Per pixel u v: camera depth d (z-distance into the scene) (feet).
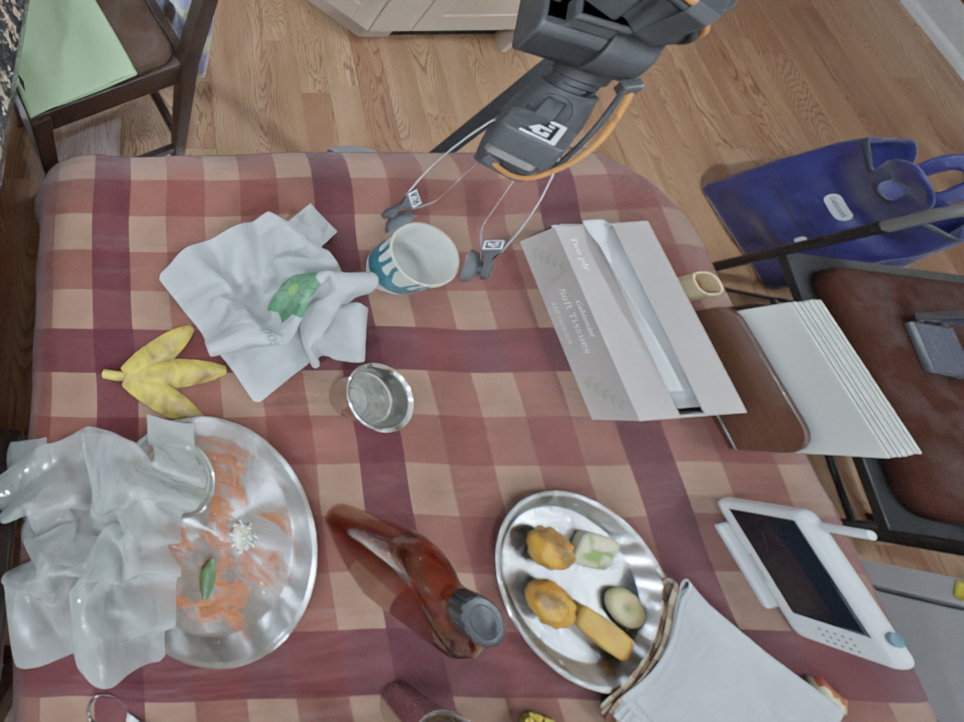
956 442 2.806
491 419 2.028
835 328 1.753
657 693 1.632
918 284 3.155
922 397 2.897
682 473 1.948
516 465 1.964
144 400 2.039
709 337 1.996
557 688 1.706
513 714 1.682
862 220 4.081
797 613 1.706
